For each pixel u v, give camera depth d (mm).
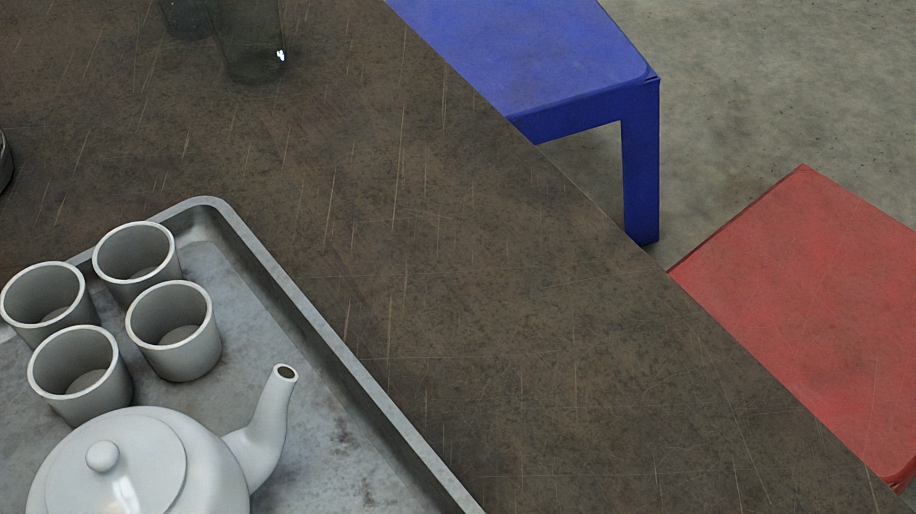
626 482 555
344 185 719
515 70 1078
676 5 1608
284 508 549
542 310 638
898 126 1401
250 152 745
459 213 697
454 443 575
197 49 831
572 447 571
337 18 854
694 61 1512
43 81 809
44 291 627
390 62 812
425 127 758
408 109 772
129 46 837
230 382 606
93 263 612
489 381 603
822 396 793
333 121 766
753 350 825
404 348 621
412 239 682
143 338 600
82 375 606
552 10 1149
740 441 570
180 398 599
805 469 557
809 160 1362
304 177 726
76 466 454
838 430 772
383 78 798
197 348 582
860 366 811
